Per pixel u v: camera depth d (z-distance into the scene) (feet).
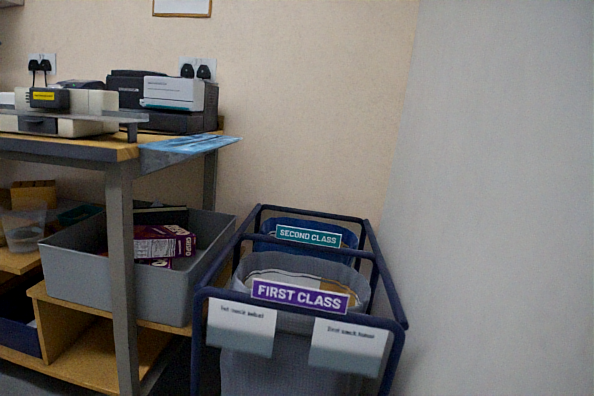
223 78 3.983
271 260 3.045
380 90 3.709
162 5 3.842
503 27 1.541
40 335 2.992
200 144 2.516
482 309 1.472
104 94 2.404
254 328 2.172
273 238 3.144
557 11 1.083
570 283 0.942
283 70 3.838
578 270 0.915
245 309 2.144
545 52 1.180
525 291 1.175
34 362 3.115
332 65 3.728
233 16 3.764
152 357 3.430
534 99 1.252
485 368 1.351
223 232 3.236
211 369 4.191
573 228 0.964
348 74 3.724
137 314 2.619
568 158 1.021
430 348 1.998
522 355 1.120
